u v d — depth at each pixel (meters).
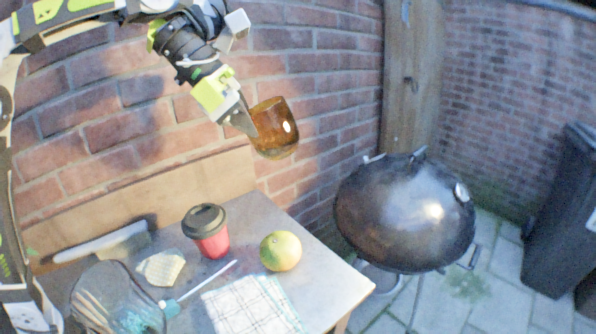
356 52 0.738
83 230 0.313
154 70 0.367
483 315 0.705
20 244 0.089
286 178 0.723
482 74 1.207
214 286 0.324
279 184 0.712
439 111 1.611
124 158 0.380
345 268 0.358
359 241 0.499
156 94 0.389
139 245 0.376
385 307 0.931
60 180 0.276
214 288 0.320
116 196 0.362
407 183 0.504
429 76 1.255
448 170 0.553
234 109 0.230
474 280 0.929
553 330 0.357
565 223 0.507
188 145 0.480
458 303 0.832
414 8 0.903
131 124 0.371
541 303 0.560
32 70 0.166
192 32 0.225
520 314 0.589
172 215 0.471
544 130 0.895
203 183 0.504
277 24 0.512
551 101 0.788
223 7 0.244
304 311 0.285
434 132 1.666
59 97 0.237
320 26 0.597
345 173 0.939
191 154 0.493
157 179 0.422
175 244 0.411
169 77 0.395
